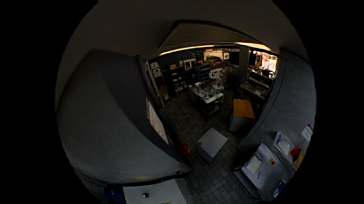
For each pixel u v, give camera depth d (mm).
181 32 294
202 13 126
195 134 2388
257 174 476
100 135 174
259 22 82
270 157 550
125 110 219
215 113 2924
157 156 411
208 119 2763
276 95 511
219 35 433
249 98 2630
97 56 94
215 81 5226
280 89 433
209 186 1036
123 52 289
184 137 2374
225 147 1786
